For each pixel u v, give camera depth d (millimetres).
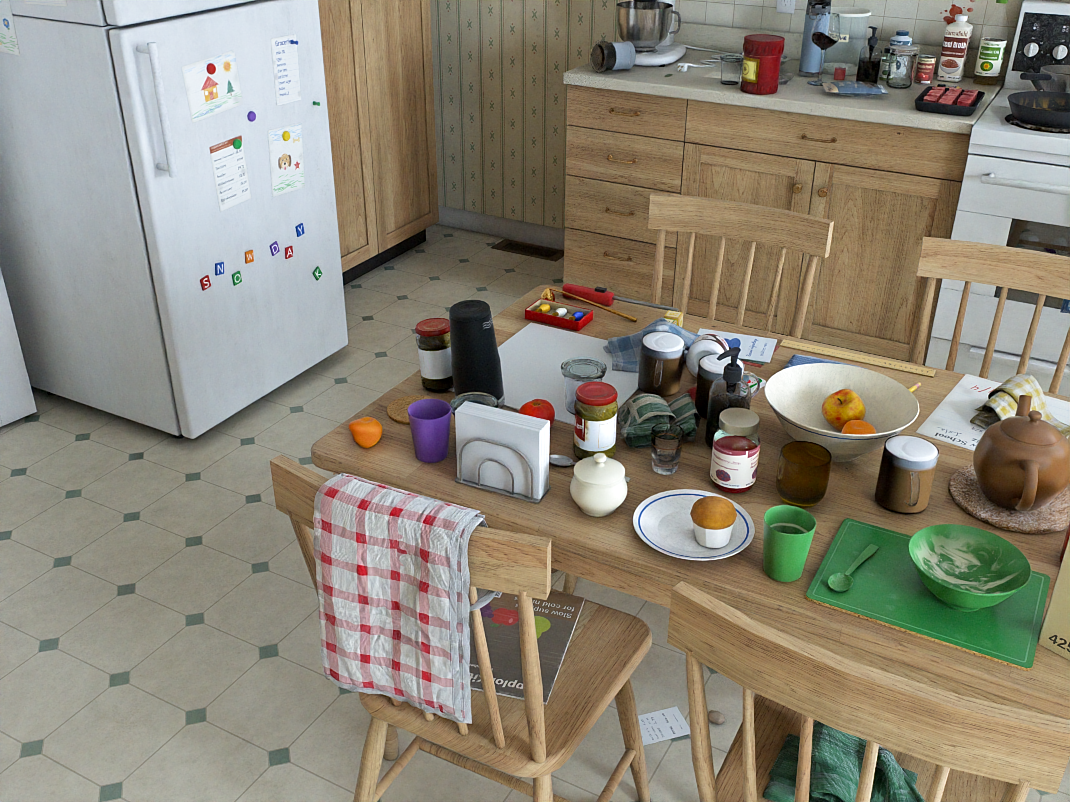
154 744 2210
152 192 2834
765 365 2086
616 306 2331
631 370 2049
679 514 1629
